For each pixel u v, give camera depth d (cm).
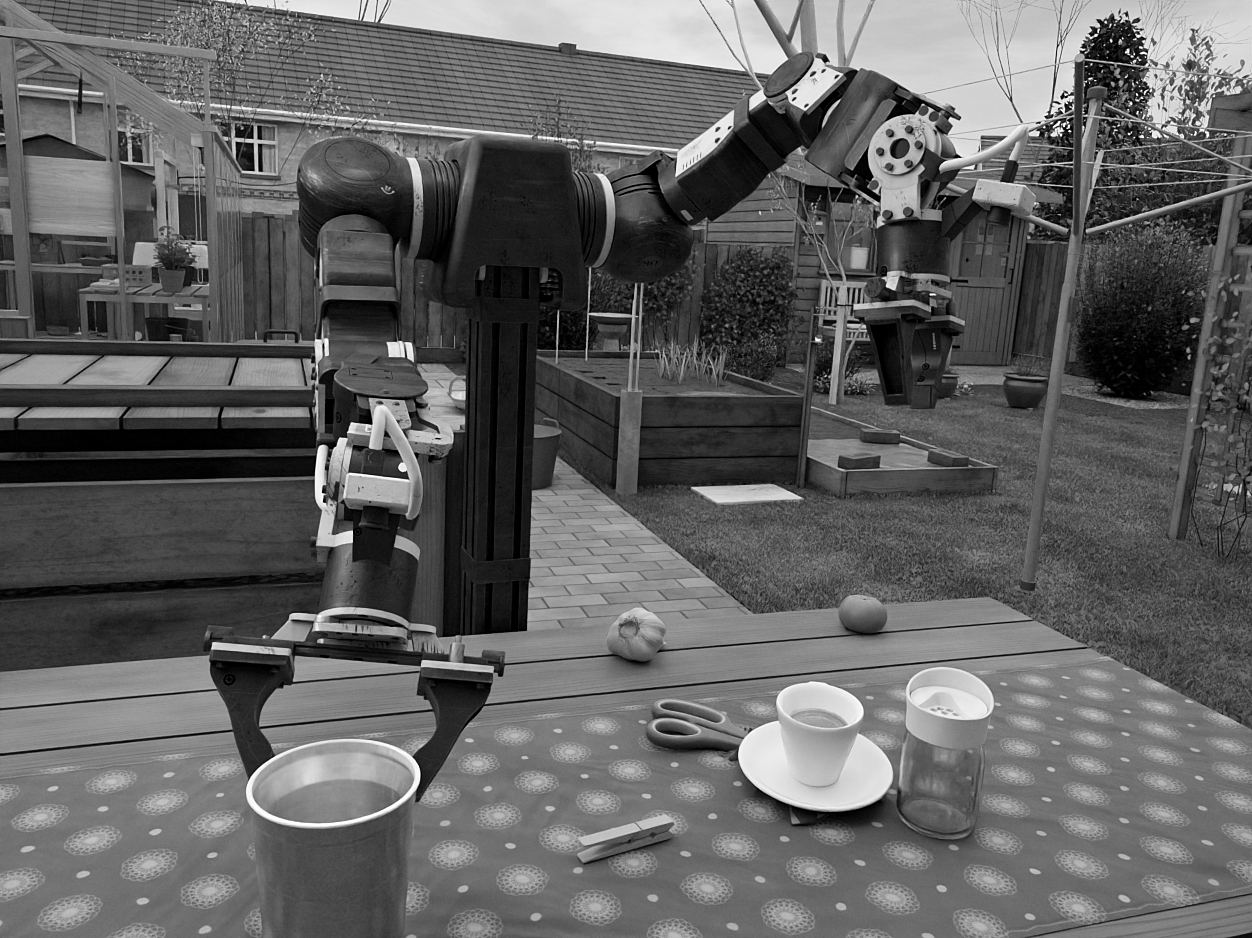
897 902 66.0
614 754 83.1
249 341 339.4
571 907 63.7
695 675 99.6
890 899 66.2
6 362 185.3
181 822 70.8
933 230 77.2
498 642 105.3
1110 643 316.7
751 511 454.3
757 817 74.9
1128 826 76.6
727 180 101.4
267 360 207.9
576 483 494.3
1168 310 898.7
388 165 94.7
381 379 71.6
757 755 81.0
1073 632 323.0
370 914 52.4
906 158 76.7
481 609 108.2
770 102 97.2
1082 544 429.2
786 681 99.3
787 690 79.9
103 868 65.5
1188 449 436.2
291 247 888.4
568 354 671.2
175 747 81.0
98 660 141.1
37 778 75.6
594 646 105.6
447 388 790.9
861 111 84.1
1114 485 553.5
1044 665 106.7
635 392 463.2
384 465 63.6
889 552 403.0
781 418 504.8
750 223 1185.8
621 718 89.5
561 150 98.6
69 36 470.7
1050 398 348.5
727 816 74.9
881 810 76.8
